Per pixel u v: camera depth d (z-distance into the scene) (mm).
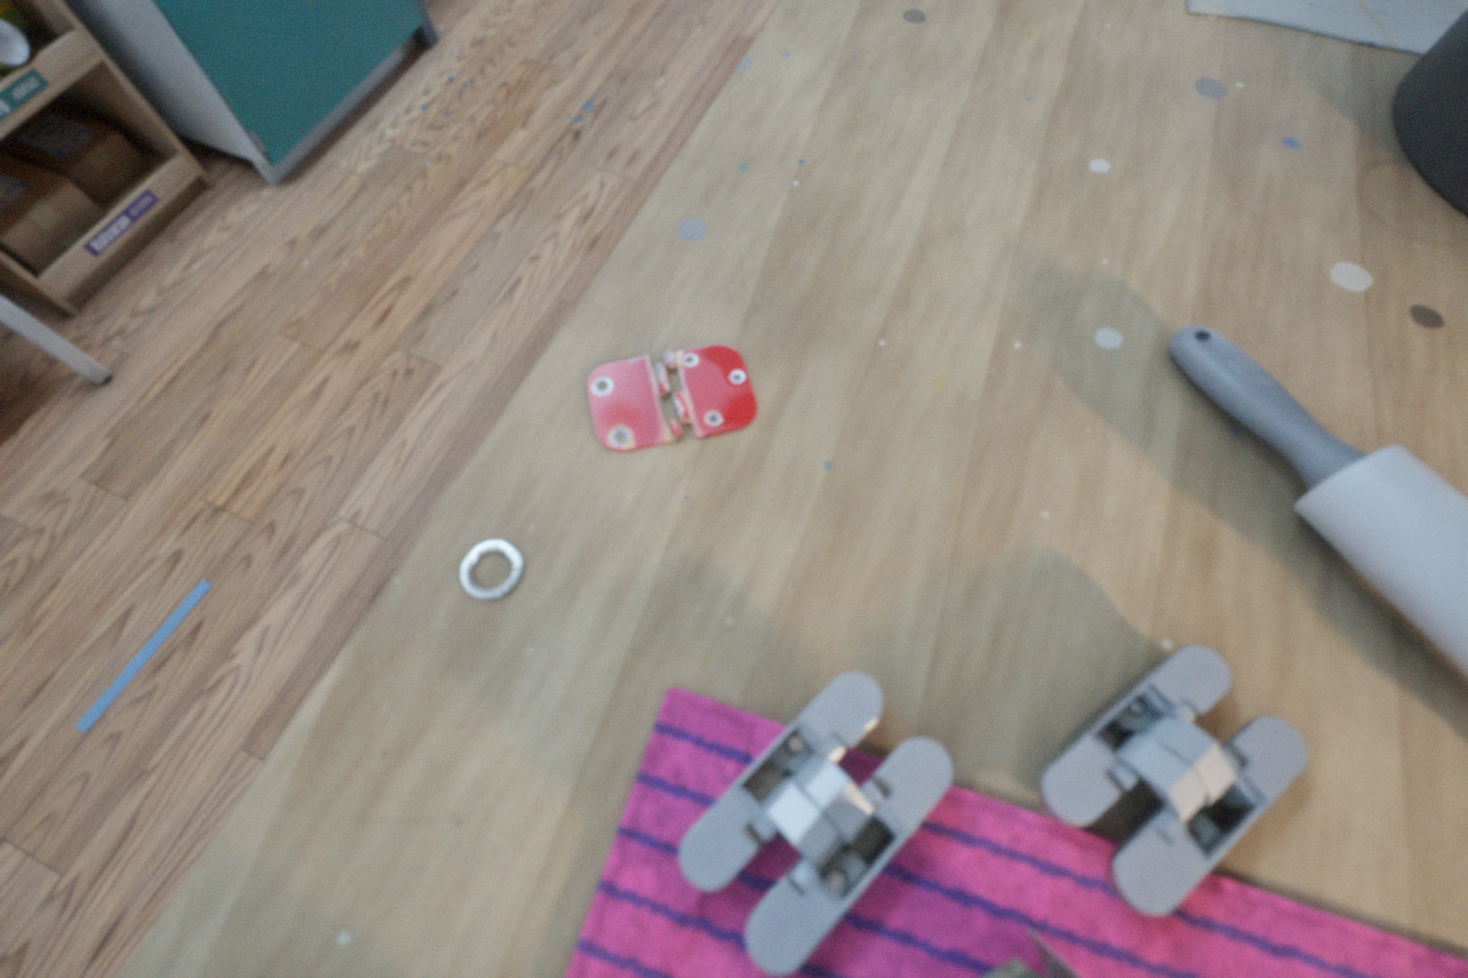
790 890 271
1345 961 279
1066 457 383
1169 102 511
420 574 355
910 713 325
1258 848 300
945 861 295
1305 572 354
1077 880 292
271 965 283
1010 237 454
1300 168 480
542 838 303
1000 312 427
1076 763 292
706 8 1987
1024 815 302
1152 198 468
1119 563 356
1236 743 297
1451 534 301
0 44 1245
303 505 1316
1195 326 400
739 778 291
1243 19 553
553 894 294
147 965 283
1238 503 371
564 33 1939
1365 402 398
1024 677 332
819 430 391
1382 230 455
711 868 274
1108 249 449
